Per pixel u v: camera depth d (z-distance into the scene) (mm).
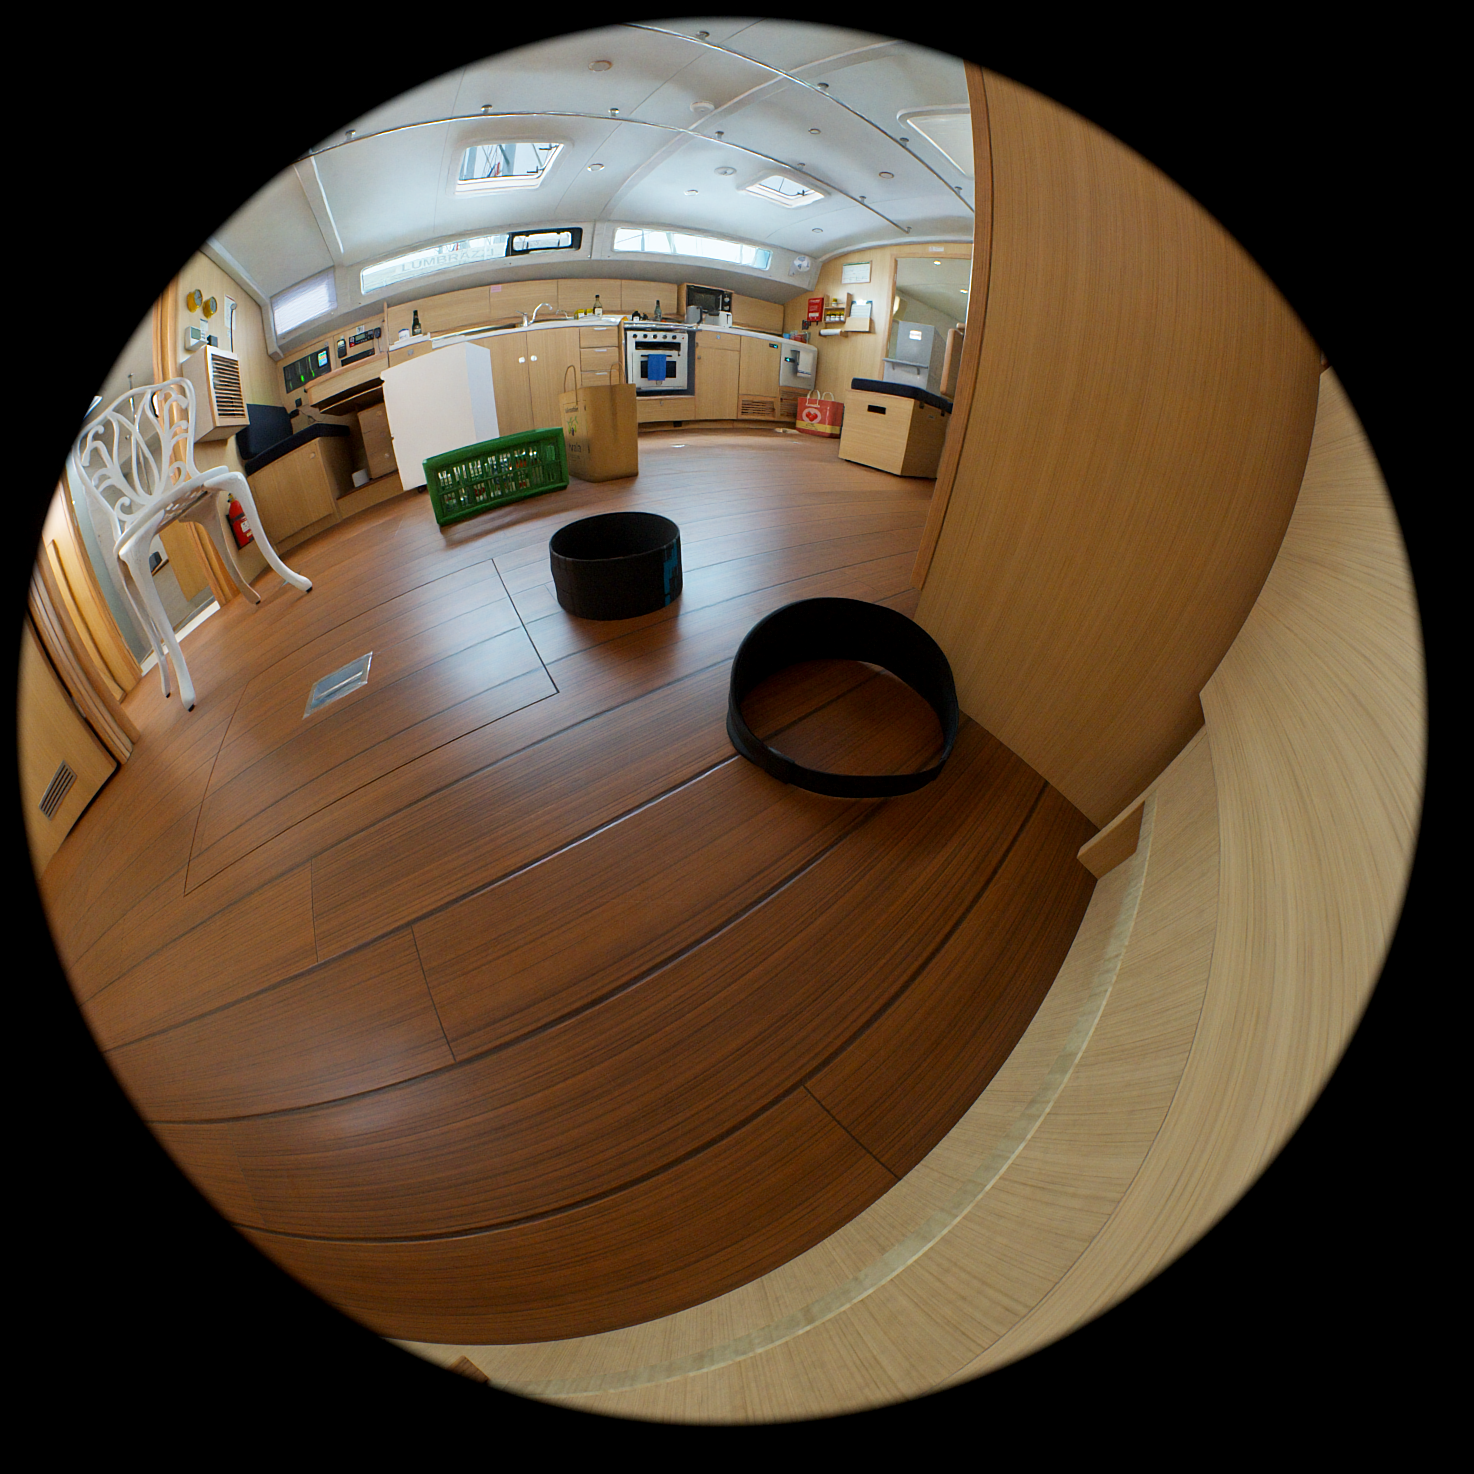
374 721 308
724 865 237
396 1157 72
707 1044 160
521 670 366
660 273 1758
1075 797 261
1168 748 172
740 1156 115
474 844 233
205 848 158
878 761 299
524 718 319
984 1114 104
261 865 176
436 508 750
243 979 103
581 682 354
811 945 201
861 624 350
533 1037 153
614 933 202
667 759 295
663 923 209
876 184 649
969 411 208
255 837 191
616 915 210
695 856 241
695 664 377
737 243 1594
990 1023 154
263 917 146
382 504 1373
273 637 455
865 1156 109
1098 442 139
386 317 980
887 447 1355
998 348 154
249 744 266
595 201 879
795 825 258
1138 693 187
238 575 507
